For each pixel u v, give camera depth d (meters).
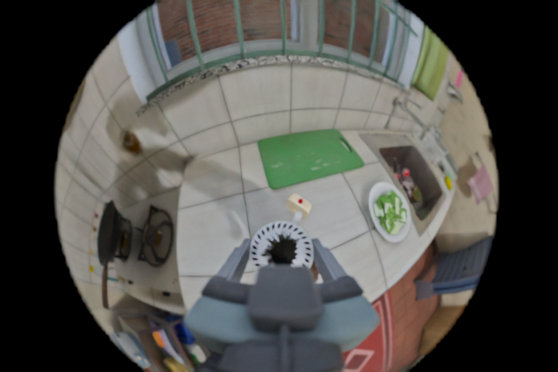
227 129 0.374
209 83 0.228
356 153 0.385
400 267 0.198
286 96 0.324
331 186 0.336
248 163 0.390
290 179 0.340
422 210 0.360
